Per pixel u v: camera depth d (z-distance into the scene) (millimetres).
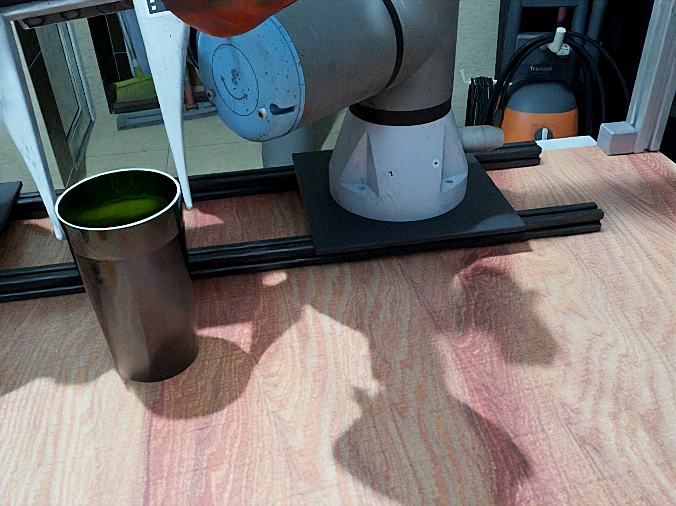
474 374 453
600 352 467
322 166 656
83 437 419
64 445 414
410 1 476
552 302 514
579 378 447
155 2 400
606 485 378
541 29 1958
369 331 493
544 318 498
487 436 409
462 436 410
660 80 668
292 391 445
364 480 386
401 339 484
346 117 574
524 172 688
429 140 545
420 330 492
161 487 386
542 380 447
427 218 570
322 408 432
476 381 448
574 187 659
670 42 646
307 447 407
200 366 468
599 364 457
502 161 692
